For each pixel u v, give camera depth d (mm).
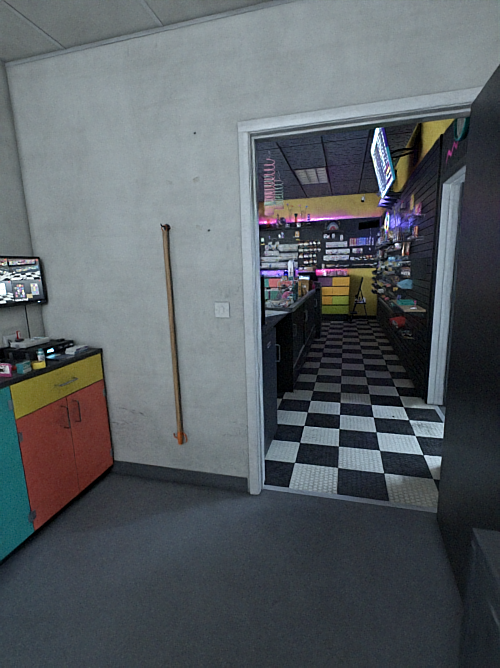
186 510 2025
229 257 1912
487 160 1284
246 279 1897
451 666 1205
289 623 1367
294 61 1645
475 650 691
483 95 1347
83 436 2101
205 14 1690
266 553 1704
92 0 1582
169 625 1373
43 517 1830
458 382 1562
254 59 1688
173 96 1821
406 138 4770
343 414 3261
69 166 2055
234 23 1680
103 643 1314
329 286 8560
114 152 1966
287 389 3875
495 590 608
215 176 1846
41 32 1776
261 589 1515
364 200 8293
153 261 2035
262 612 1413
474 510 1311
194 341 2067
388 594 1474
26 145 2102
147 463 2334
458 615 1378
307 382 4187
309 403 3546
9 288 1998
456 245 3082
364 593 1482
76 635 1346
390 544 1736
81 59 1910
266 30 1650
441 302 3229
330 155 5427
